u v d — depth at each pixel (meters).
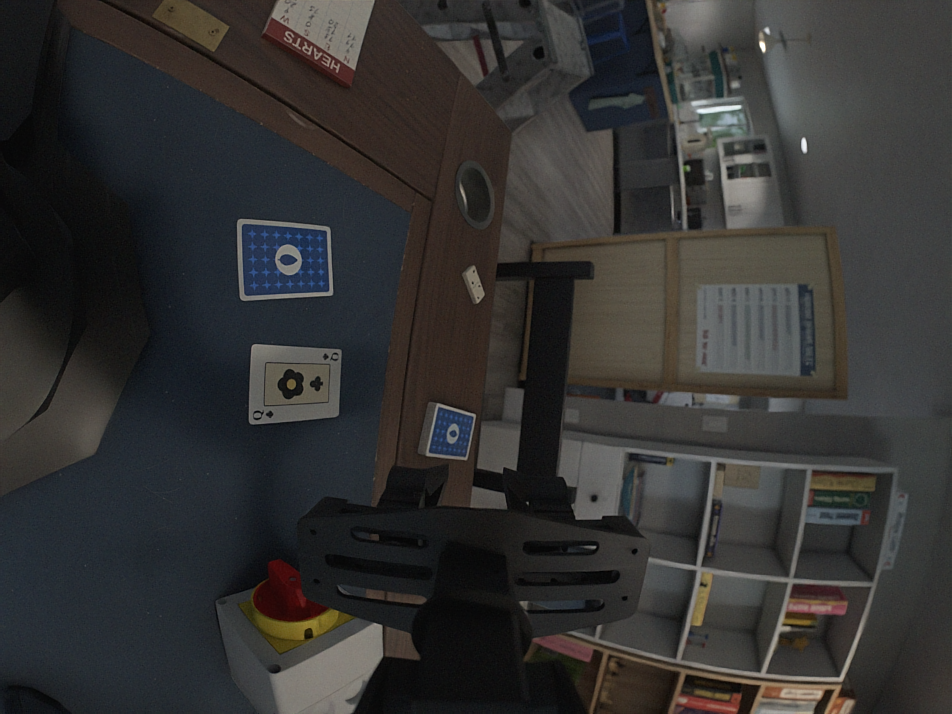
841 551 1.071
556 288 0.647
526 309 2.316
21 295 0.080
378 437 0.366
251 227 0.247
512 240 2.162
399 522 0.131
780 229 1.583
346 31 0.292
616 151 4.606
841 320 1.365
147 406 0.184
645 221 4.163
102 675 0.108
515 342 2.213
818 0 1.617
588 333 2.074
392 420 0.383
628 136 4.465
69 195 0.128
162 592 0.171
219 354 0.230
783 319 1.537
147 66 0.157
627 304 1.984
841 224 2.304
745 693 1.007
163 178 0.185
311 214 0.293
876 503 0.918
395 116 0.370
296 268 0.283
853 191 1.981
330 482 0.313
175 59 0.173
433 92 0.421
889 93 1.177
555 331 0.635
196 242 0.212
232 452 0.236
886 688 0.694
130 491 0.167
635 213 4.245
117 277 0.161
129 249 0.166
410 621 0.130
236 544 0.229
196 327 0.215
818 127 2.461
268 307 0.264
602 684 1.191
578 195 3.234
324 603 0.129
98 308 0.151
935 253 1.061
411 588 0.131
